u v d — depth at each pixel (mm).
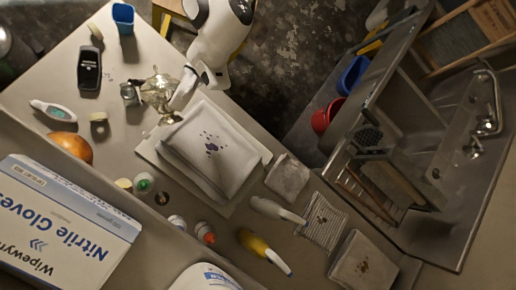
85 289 408
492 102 1522
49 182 399
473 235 1152
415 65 1846
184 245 527
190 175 920
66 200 406
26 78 807
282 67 2141
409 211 1336
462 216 1228
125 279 485
